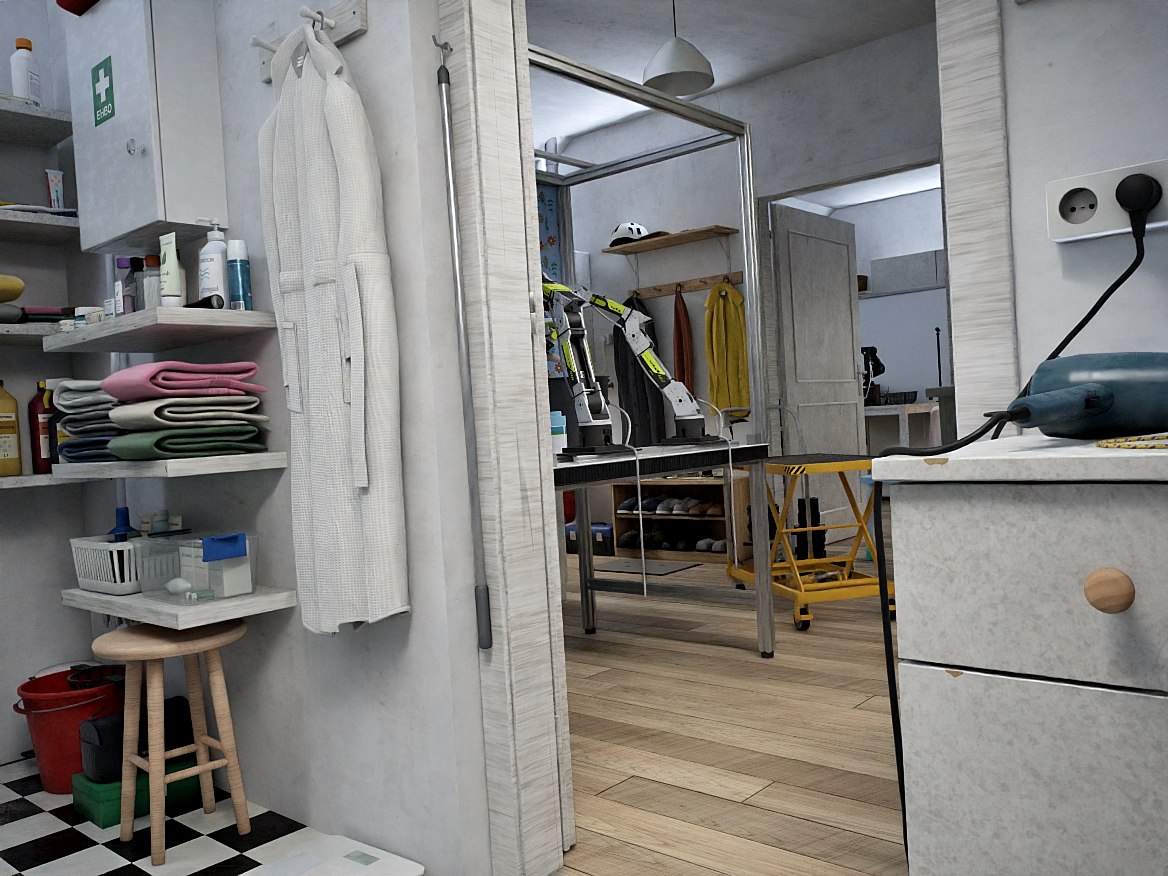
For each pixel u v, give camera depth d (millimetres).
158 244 2292
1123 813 734
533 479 1798
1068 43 1080
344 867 1824
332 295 1741
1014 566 777
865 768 2231
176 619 1876
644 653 3439
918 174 7853
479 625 1736
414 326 1750
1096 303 1025
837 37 4825
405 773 1845
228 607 1950
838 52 5029
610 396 6196
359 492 1757
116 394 1950
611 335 6154
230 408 2000
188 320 1904
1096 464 721
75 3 2213
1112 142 1056
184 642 1936
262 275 2084
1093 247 1075
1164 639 709
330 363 1744
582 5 4276
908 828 849
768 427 5420
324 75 1738
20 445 2690
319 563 1799
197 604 1957
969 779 811
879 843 1848
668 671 3177
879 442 8274
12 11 2707
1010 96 1124
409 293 1754
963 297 1159
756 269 3254
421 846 1825
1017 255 1129
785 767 2266
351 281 1691
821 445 5817
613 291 6130
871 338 8151
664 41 4744
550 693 1816
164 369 1922
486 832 1792
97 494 2735
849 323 6163
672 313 5833
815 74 5122
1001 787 794
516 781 1751
